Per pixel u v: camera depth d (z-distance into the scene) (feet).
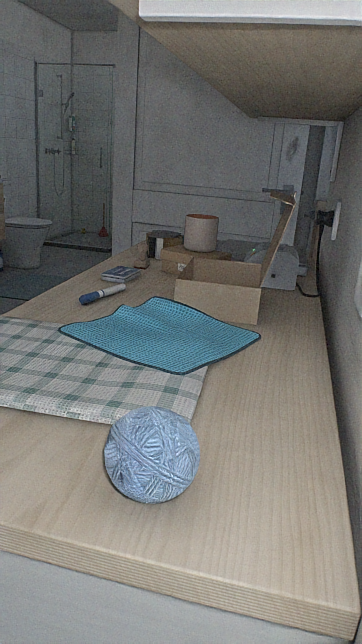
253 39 1.394
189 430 1.291
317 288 3.506
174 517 1.258
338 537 1.224
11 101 15.603
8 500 1.274
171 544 1.170
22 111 16.307
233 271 3.310
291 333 2.643
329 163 7.287
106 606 1.246
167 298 2.831
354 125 3.101
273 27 1.246
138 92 7.695
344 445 1.828
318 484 1.424
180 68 7.356
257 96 2.740
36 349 2.164
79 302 2.911
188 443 1.250
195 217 3.820
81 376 1.942
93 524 1.215
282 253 3.407
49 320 2.585
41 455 1.469
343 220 3.000
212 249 3.705
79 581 1.240
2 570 1.301
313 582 1.086
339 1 0.957
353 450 1.640
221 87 2.476
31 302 2.851
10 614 1.356
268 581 1.082
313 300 3.291
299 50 1.490
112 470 1.228
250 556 1.149
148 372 1.982
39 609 1.316
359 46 1.371
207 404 1.839
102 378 1.937
